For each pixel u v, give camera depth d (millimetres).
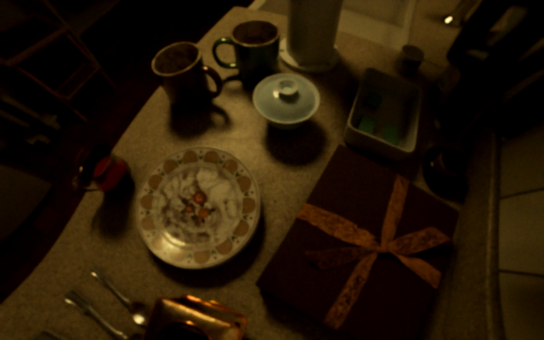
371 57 488
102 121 1569
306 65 464
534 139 284
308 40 412
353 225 292
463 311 269
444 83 395
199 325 209
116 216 368
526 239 245
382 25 917
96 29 1754
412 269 266
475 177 344
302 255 284
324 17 363
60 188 1377
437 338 282
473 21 100
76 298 313
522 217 256
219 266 337
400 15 744
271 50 389
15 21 1268
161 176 361
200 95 420
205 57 498
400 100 433
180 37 1881
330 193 312
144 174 396
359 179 318
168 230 336
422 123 419
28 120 1325
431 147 382
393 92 429
